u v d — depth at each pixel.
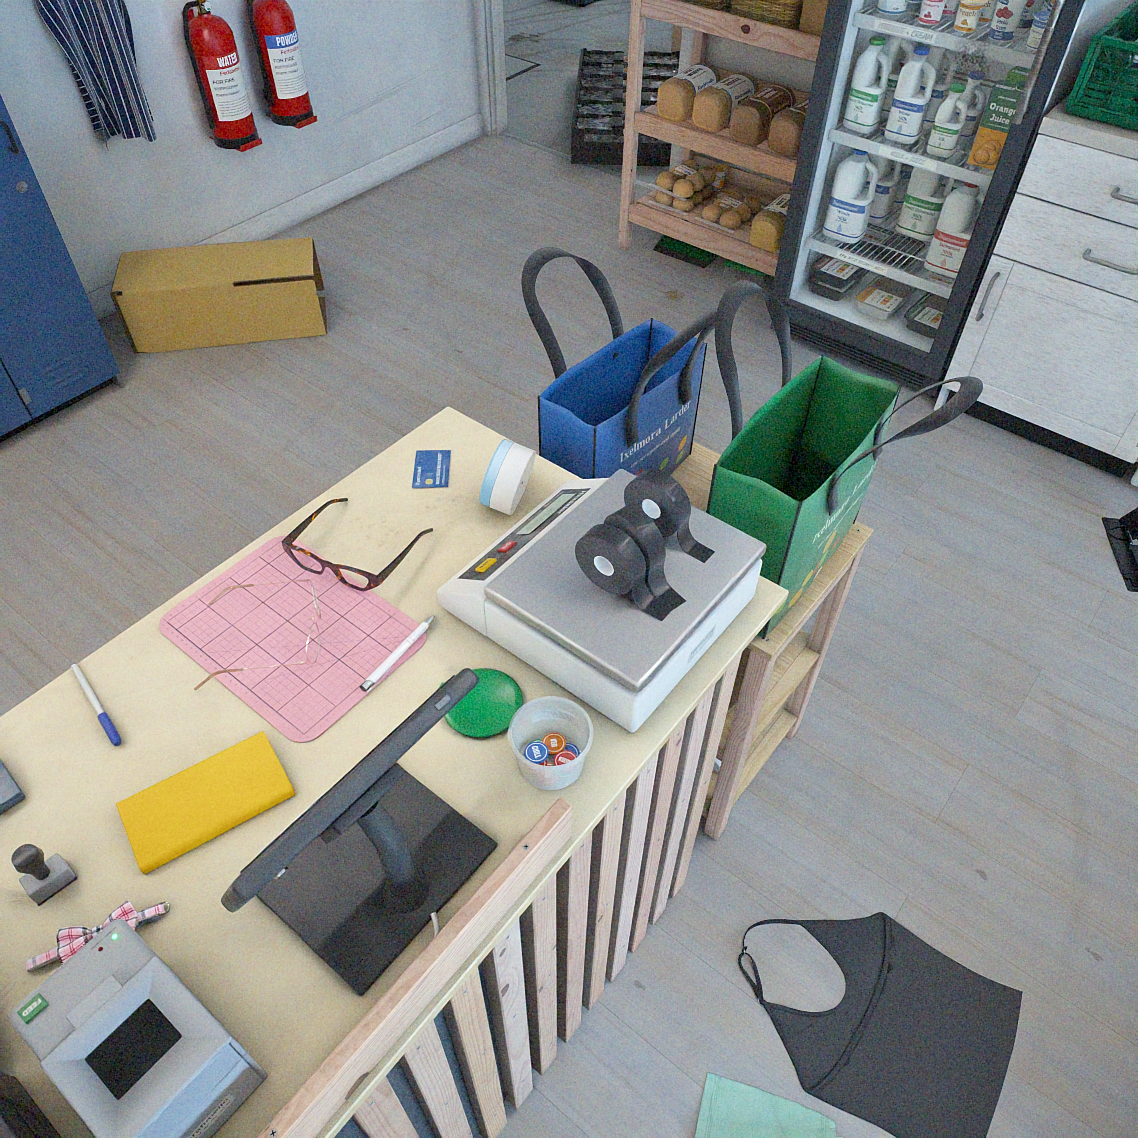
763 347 3.111
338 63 3.475
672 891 1.793
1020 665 2.222
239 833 0.997
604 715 1.103
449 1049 1.144
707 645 1.145
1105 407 2.529
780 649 1.486
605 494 1.203
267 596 1.221
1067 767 2.034
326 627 1.186
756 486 1.252
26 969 0.893
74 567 2.411
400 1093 1.067
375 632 1.181
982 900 1.831
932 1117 1.572
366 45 3.535
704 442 2.773
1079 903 1.828
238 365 3.017
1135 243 2.245
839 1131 1.559
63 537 2.484
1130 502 2.611
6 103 2.667
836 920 1.799
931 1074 1.616
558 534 1.153
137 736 1.078
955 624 2.306
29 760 1.055
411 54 3.722
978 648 2.256
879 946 1.764
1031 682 2.188
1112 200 2.222
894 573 2.420
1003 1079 1.610
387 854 0.852
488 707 1.101
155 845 0.971
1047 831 1.931
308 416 2.842
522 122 4.333
